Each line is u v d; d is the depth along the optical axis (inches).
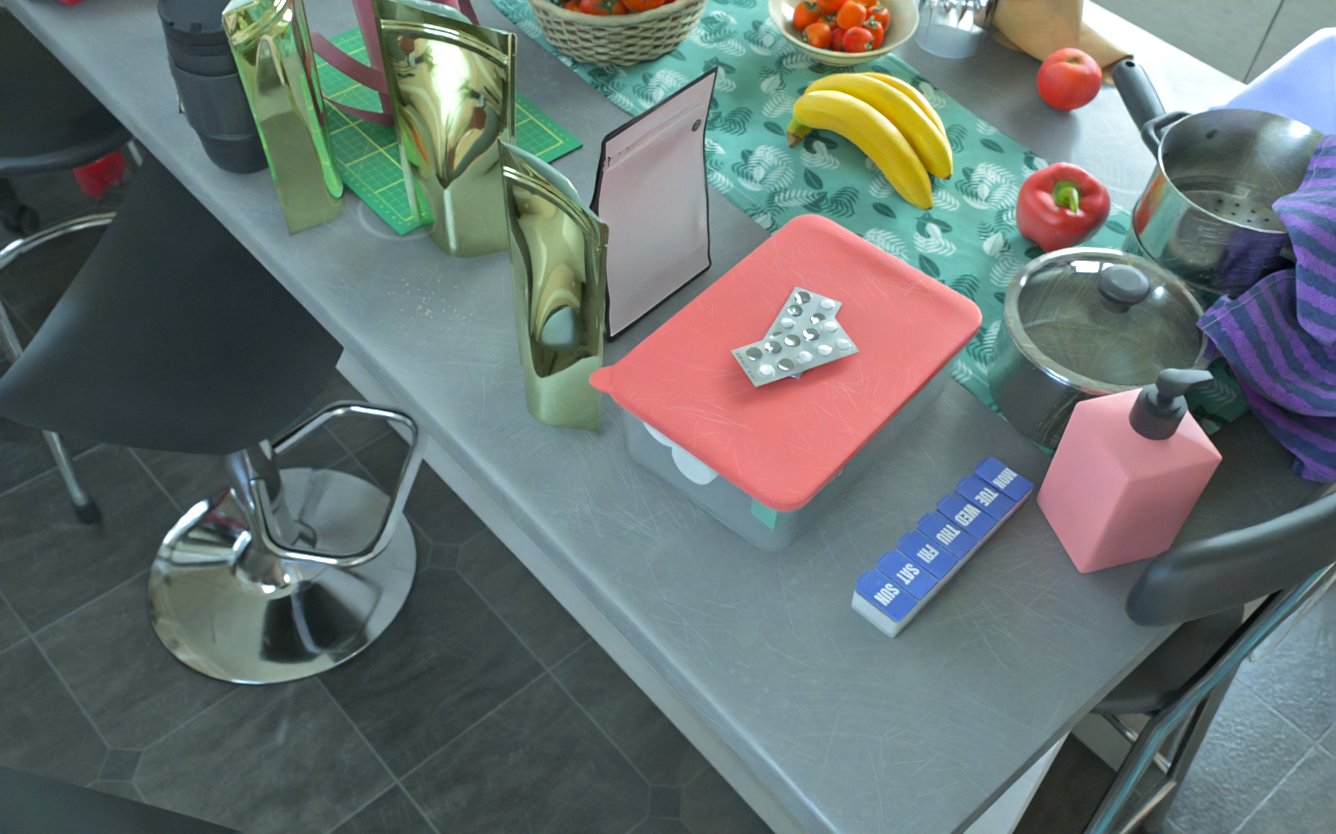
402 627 79.75
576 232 38.96
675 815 73.10
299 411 62.24
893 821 36.05
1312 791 76.19
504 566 82.82
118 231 67.34
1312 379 42.73
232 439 58.59
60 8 57.25
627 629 40.23
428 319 47.08
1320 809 75.54
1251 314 42.49
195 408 59.87
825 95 50.88
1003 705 38.43
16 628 78.77
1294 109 49.69
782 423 40.20
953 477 43.67
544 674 78.16
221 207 50.58
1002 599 40.73
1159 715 52.06
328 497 84.36
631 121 40.77
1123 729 67.58
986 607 40.51
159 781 73.21
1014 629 40.07
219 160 50.76
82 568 81.48
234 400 60.96
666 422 39.89
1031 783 49.57
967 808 36.40
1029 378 43.09
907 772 36.96
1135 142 55.31
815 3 57.70
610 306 45.74
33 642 78.23
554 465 43.18
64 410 57.81
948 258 50.37
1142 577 38.06
